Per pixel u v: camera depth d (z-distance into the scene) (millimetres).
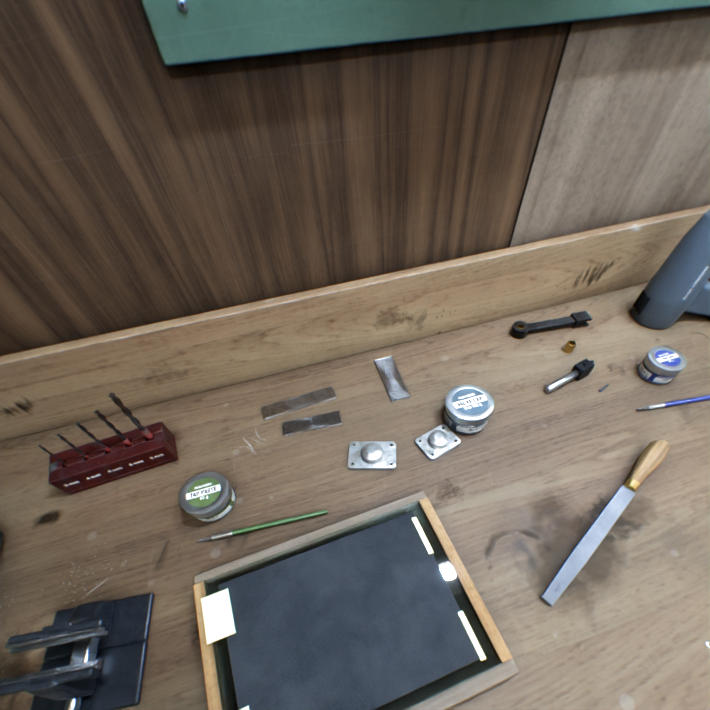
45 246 375
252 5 284
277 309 496
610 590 401
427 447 501
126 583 416
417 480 479
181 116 331
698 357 589
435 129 401
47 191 343
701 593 397
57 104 302
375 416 538
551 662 365
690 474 476
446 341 622
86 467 457
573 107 427
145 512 463
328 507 461
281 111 349
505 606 394
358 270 508
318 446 511
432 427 525
